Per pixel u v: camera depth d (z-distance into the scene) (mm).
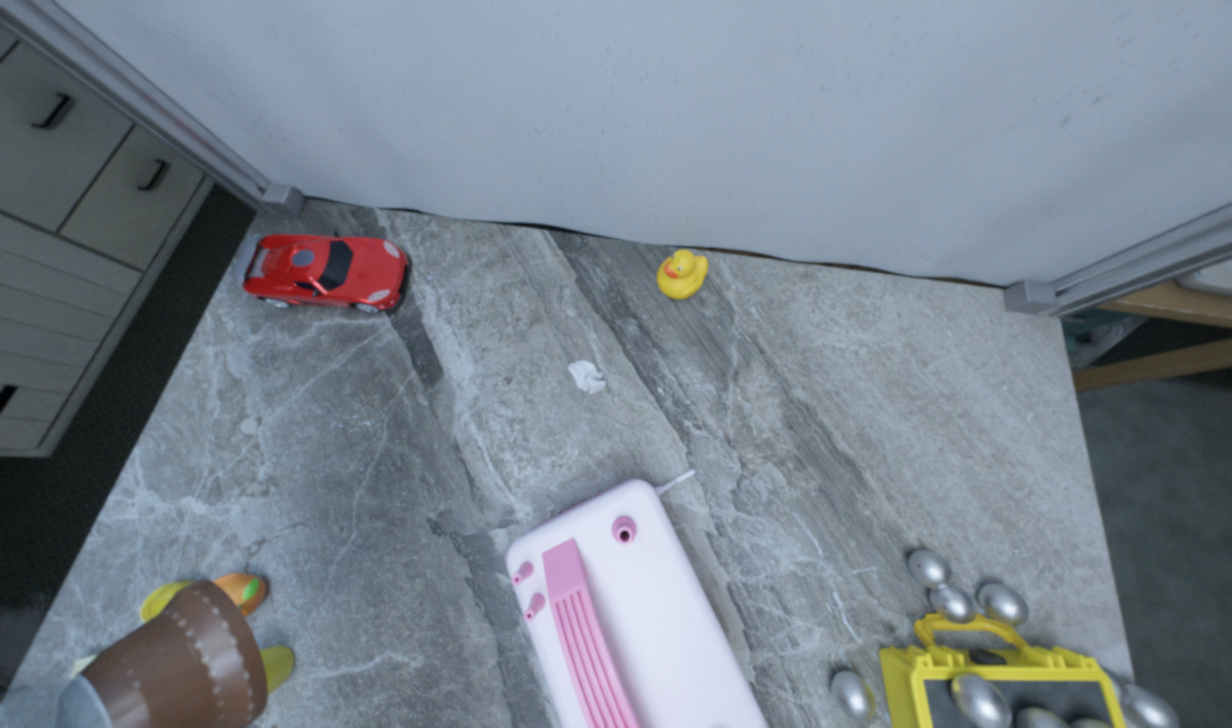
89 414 1386
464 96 432
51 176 1230
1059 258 521
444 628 471
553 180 541
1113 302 649
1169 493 1238
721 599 475
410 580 488
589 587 359
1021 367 557
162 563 499
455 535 503
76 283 1322
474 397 559
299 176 625
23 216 1189
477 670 458
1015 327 576
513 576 330
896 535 494
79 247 1316
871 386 553
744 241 603
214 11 382
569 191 554
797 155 437
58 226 1262
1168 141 357
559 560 354
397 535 504
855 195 471
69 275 1303
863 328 580
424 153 519
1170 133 349
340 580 490
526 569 349
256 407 560
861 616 467
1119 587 1161
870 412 542
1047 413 537
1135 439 1290
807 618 468
